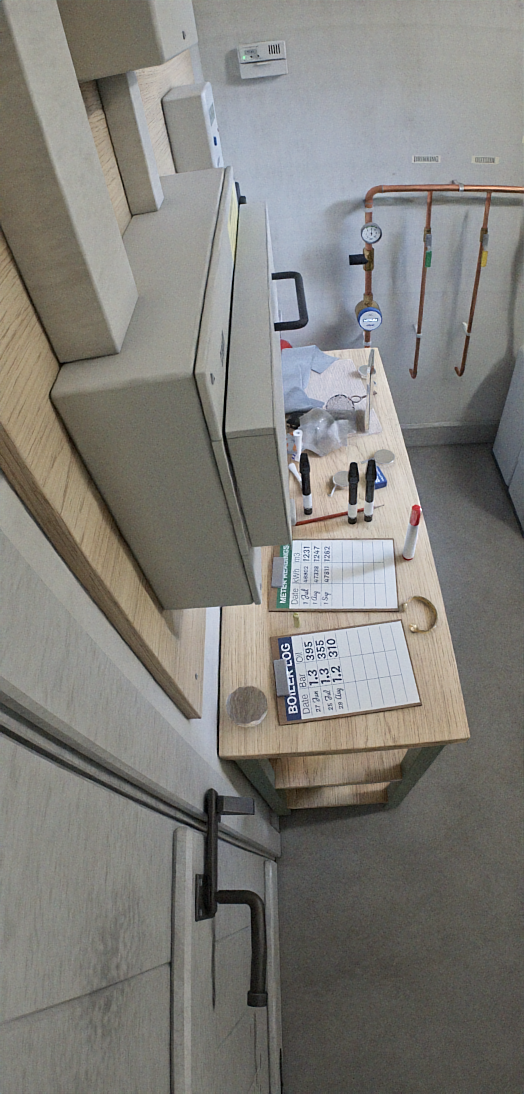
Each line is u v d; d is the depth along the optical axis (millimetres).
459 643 1712
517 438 1871
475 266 1565
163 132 584
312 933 1261
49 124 194
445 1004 1109
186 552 418
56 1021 229
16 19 151
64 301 266
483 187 1281
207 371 285
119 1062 285
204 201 449
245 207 552
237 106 1160
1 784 235
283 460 385
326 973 1194
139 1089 301
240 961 751
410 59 1047
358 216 1438
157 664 478
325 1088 1011
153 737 429
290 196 1385
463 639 1718
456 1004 1105
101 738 324
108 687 347
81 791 321
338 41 1017
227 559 428
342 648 830
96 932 302
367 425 1086
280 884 1346
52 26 183
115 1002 304
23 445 257
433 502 2060
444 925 1232
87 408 295
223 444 326
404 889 1303
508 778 1443
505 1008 1078
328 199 1393
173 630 528
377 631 841
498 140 1215
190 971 426
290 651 837
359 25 980
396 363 1904
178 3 314
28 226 228
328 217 1442
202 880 507
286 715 777
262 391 340
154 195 434
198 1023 419
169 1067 370
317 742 753
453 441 2220
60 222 229
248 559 429
